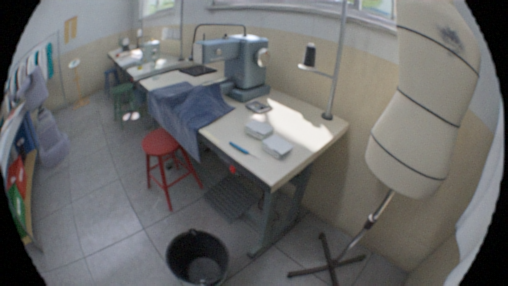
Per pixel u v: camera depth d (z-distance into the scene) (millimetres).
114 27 2809
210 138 738
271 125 833
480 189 172
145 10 2650
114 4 2510
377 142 519
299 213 1294
